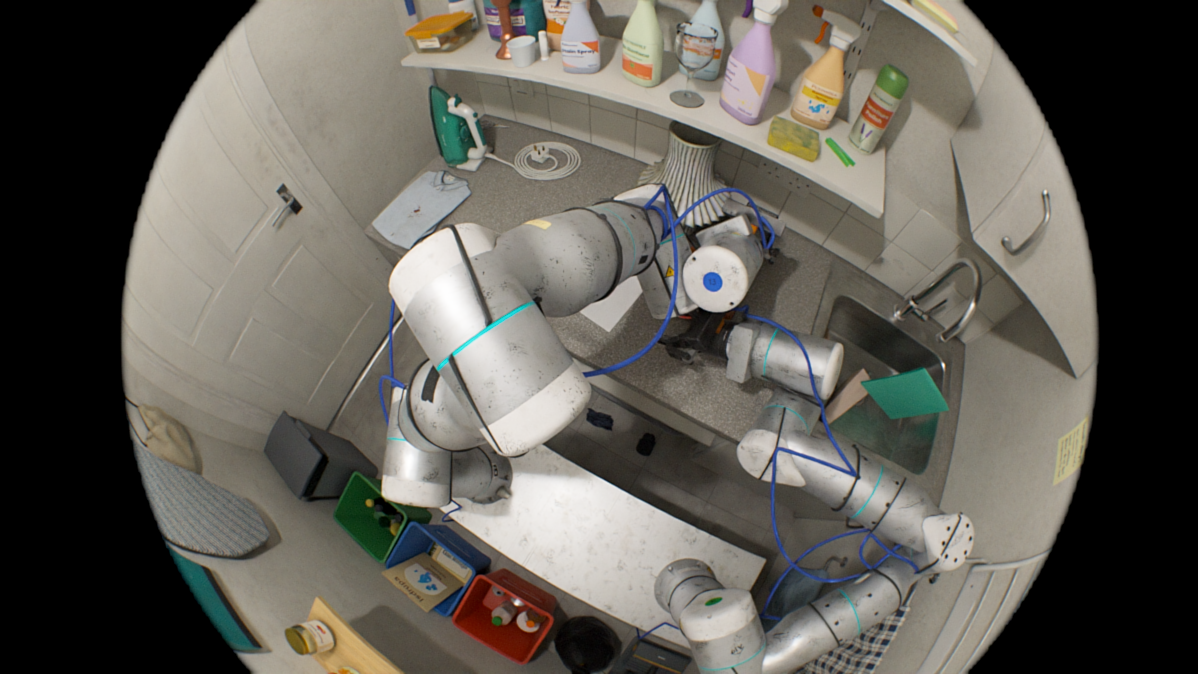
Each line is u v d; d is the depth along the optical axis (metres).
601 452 1.641
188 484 0.476
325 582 0.796
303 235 1.112
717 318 0.657
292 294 1.169
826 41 0.493
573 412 0.284
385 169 1.279
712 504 1.546
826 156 0.560
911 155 0.578
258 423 1.105
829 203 0.833
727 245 0.527
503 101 1.098
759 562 0.822
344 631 0.490
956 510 0.600
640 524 0.871
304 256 1.155
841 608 0.418
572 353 0.857
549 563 0.832
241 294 0.918
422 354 1.814
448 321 0.260
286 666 0.319
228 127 0.559
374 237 0.988
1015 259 0.317
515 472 0.920
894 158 0.615
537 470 0.923
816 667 0.631
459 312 0.260
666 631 0.759
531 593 1.269
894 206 0.708
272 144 0.761
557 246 0.335
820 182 0.549
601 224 0.386
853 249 0.899
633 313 0.884
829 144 0.568
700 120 0.582
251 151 0.710
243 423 1.019
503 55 0.676
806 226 0.941
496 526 0.865
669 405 0.808
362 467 1.439
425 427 0.342
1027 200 0.237
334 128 0.949
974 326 0.774
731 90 0.546
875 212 0.524
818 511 1.169
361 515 1.397
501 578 1.266
